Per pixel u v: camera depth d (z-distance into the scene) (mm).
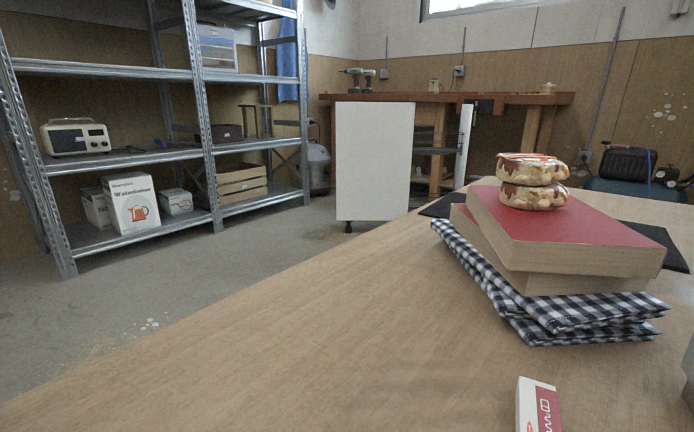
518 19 2560
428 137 3293
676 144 2194
